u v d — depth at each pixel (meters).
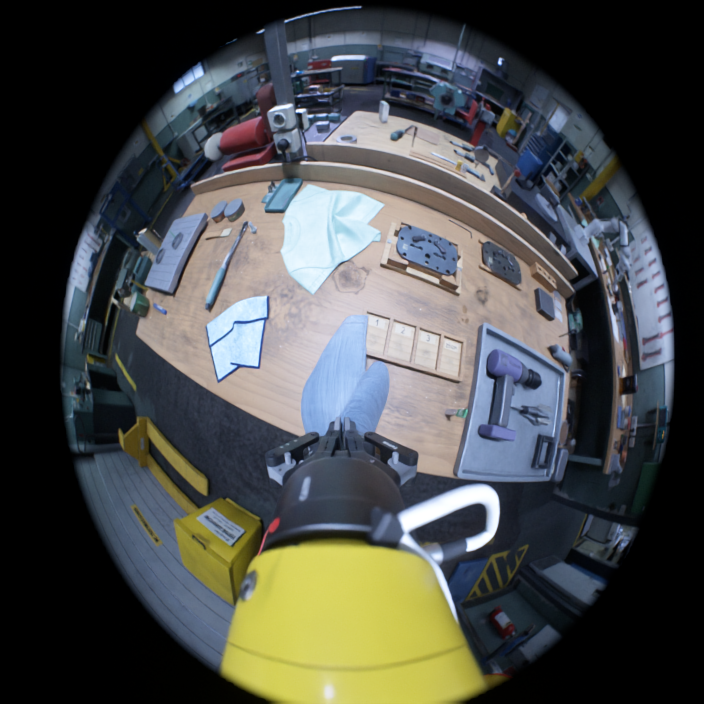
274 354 0.433
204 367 0.417
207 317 0.435
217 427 1.185
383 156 0.437
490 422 0.432
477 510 1.194
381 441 0.164
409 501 1.195
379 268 0.474
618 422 0.424
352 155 0.453
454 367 0.437
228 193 0.506
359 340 0.396
